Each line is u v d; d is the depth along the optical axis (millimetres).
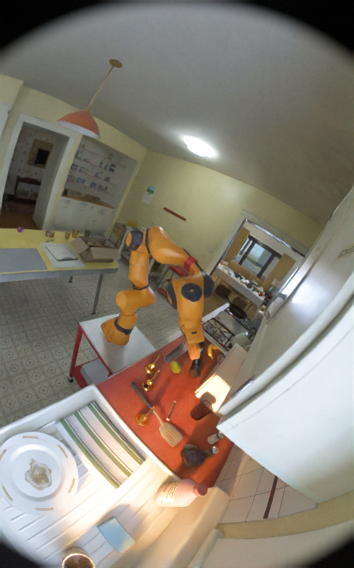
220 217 3163
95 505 322
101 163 3652
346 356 163
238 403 261
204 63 623
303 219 2417
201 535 256
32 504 228
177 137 2232
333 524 102
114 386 719
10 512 177
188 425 716
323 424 178
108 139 2982
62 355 1580
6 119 1332
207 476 536
